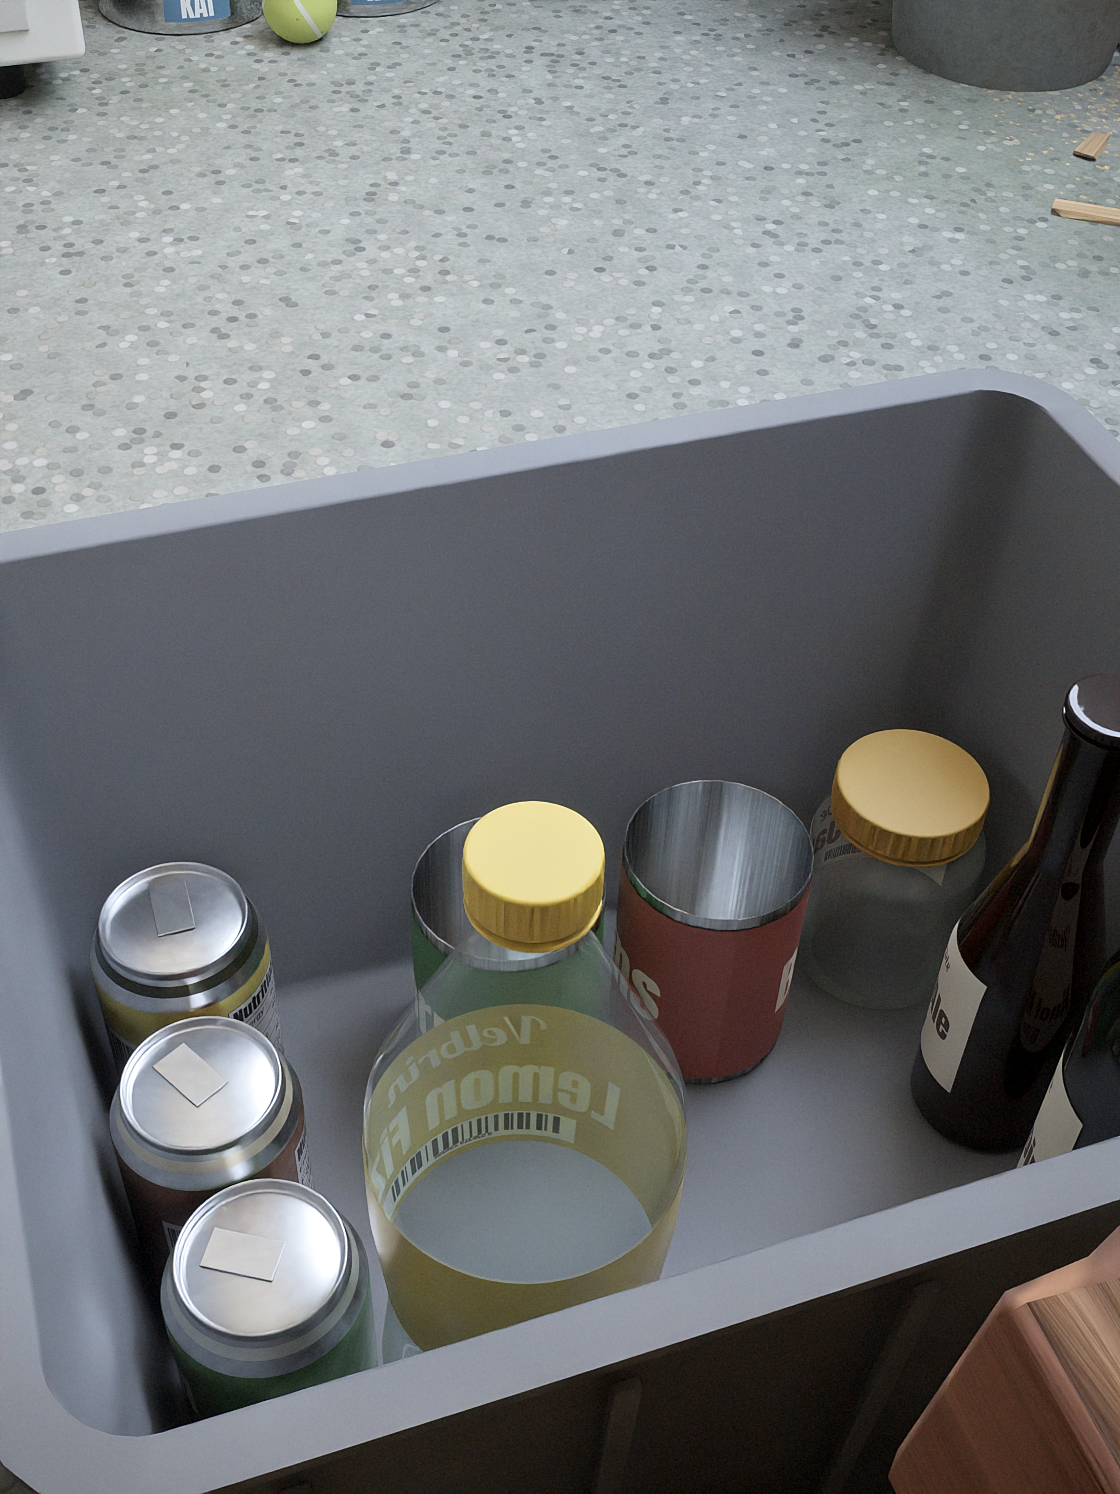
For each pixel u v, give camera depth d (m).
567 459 0.622
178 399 1.093
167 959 0.617
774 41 1.549
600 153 1.370
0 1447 0.356
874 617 0.724
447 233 1.265
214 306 1.179
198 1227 0.540
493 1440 0.418
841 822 0.699
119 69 1.461
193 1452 0.356
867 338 1.174
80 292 1.187
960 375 0.673
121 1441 0.358
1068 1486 0.187
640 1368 0.415
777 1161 0.693
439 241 1.255
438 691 0.669
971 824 0.682
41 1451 0.355
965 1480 0.209
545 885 0.386
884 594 0.718
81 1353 0.426
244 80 1.452
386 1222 0.458
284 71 1.468
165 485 1.026
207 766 0.654
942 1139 0.703
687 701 0.718
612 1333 0.379
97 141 1.359
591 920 0.400
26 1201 0.404
